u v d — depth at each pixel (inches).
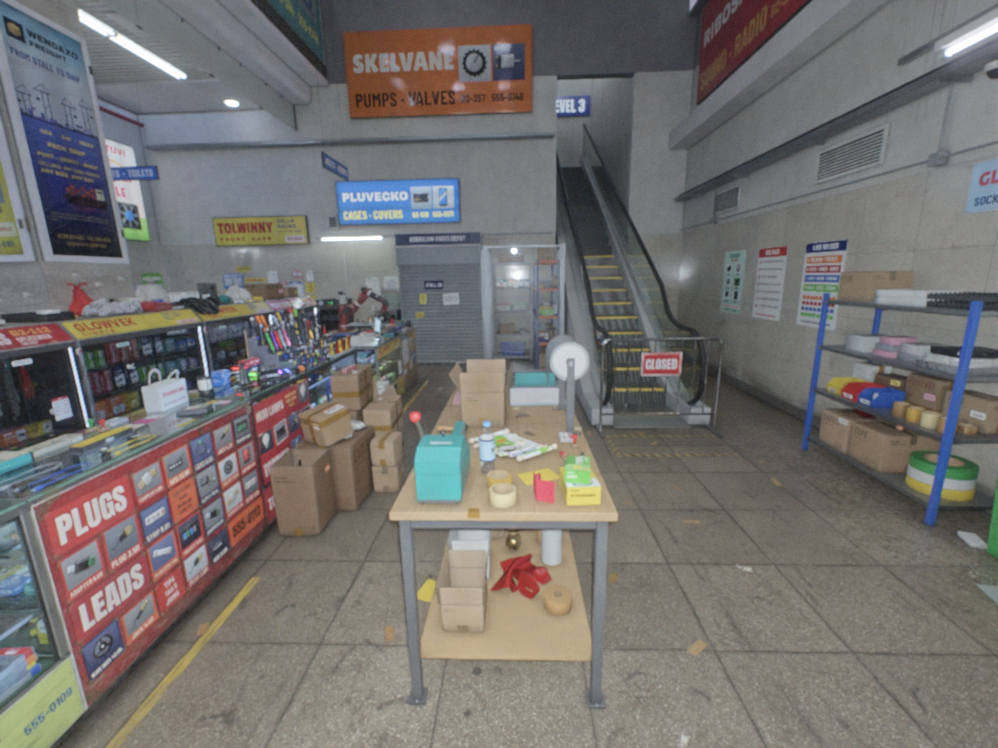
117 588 70.03
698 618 83.47
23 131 127.85
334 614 86.22
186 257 347.52
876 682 69.86
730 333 257.49
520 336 350.87
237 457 100.51
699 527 113.23
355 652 77.36
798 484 134.96
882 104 140.61
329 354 159.34
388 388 170.30
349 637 80.62
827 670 72.12
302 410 132.18
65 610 62.00
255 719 65.88
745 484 135.61
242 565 101.62
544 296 343.26
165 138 328.75
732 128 252.68
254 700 68.87
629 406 217.38
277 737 63.22
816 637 78.64
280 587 94.10
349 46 308.12
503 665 74.20
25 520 57.24
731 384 255.93
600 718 65.04
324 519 115.72
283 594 91.98
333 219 332.50
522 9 301.50
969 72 118.44
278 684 71.51
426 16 304.67
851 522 114.15
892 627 80.50
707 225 286.72
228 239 340.84
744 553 102.44
